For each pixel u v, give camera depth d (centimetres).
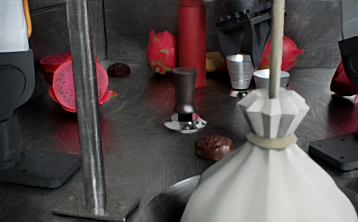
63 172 52.6
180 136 65.1
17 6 50.2
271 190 26.5
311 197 26.6
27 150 58.7
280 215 25.8
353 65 57.6
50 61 81.0
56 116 73.8
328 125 68.2
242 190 27.1
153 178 53.2
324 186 28.0
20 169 53.6
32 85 52.6
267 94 28.3
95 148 44.1
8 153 53.8
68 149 61.4
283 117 26.5
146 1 106.5
